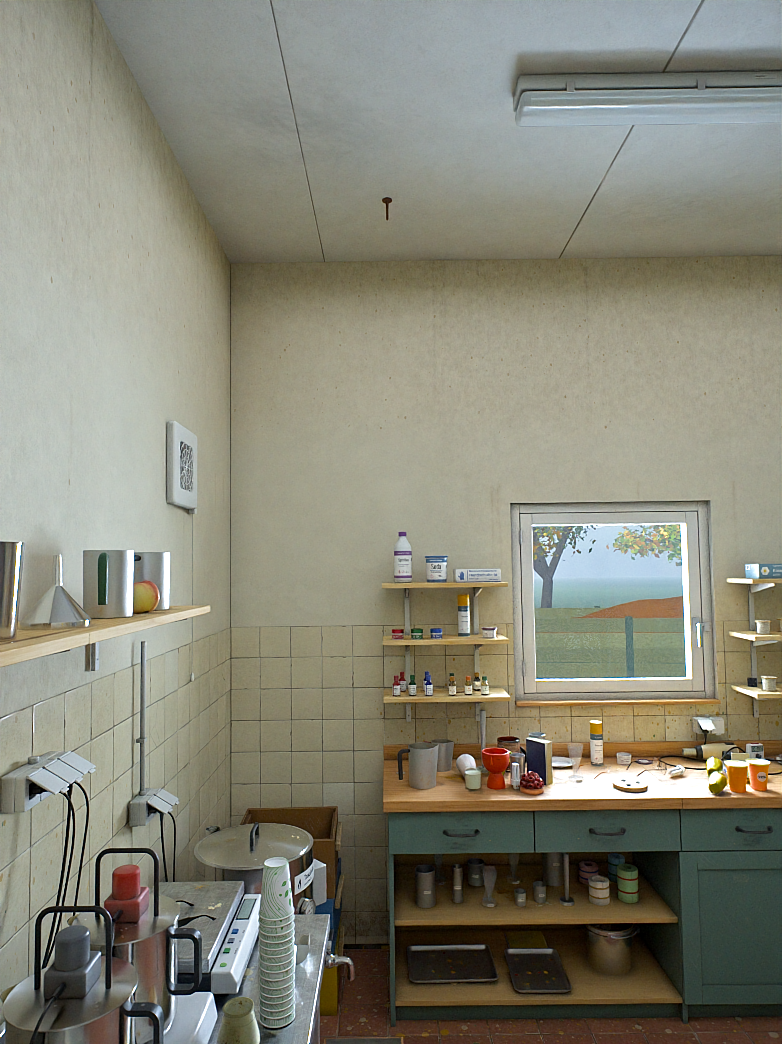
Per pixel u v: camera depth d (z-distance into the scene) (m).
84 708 1.801
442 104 2.377
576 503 3.542
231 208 3.047
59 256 1.698
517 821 2.838
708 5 1.969
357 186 2.884
